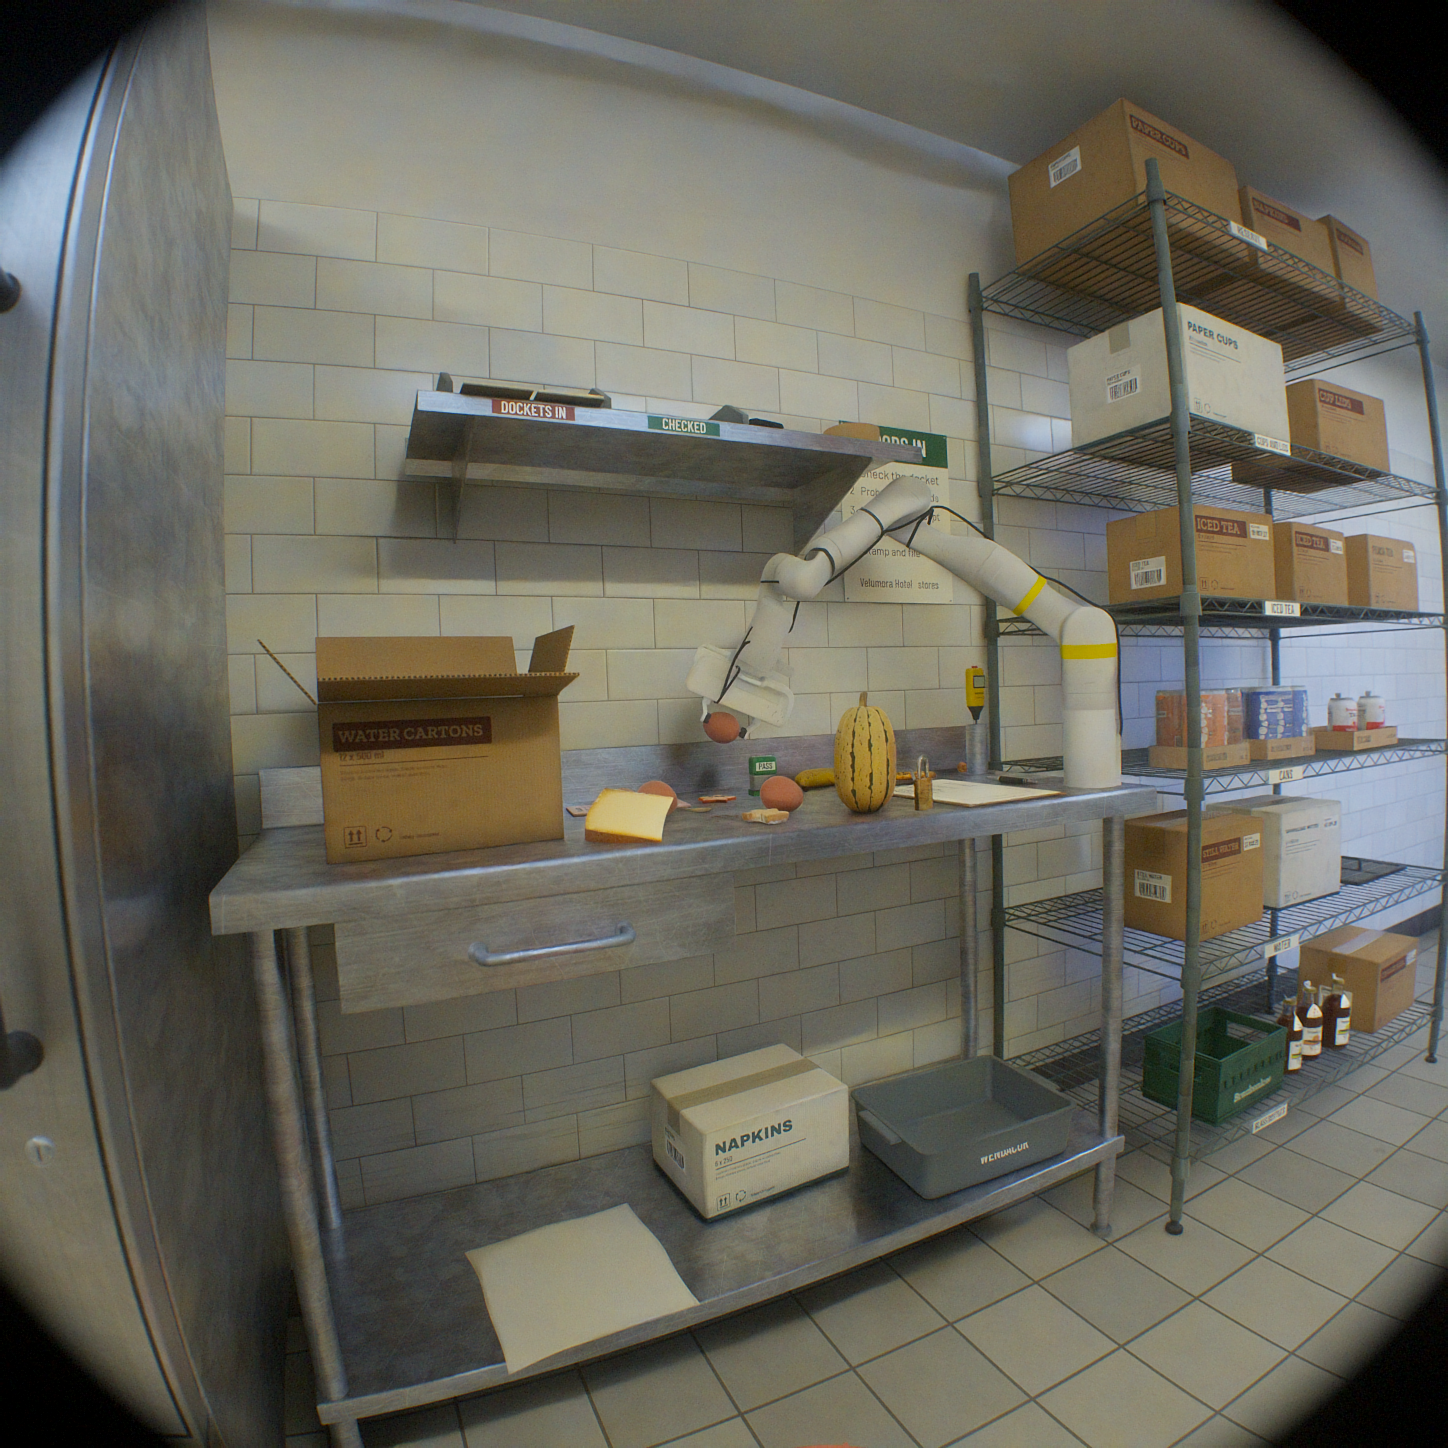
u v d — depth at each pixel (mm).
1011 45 1515
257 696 1262
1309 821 1729
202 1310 669
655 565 1546
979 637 1889
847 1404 1098
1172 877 1571
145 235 693
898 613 1789
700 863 1026
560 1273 1140
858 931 1756
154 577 784
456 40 1357
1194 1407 995
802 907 1695
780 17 1453
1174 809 2205
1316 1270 1242
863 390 1743
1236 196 1624
